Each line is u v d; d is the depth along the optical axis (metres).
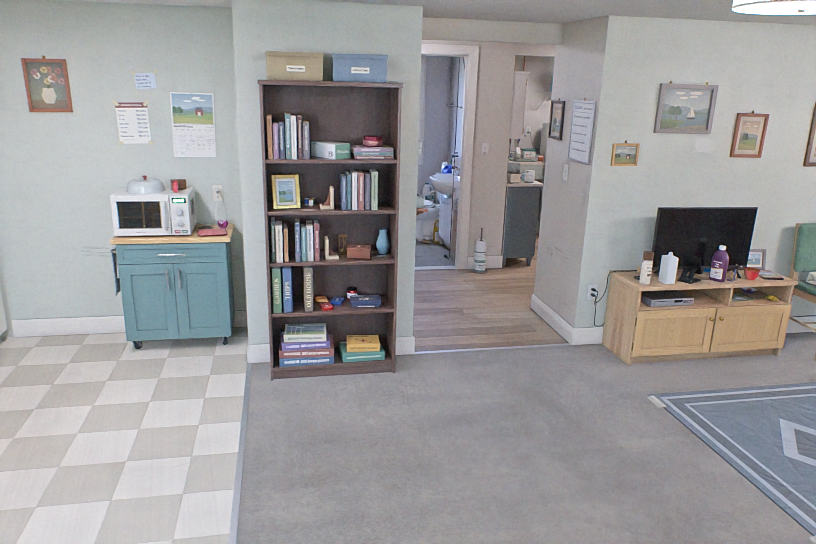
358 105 3.856
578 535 2.692
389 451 3.262
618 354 4.454
